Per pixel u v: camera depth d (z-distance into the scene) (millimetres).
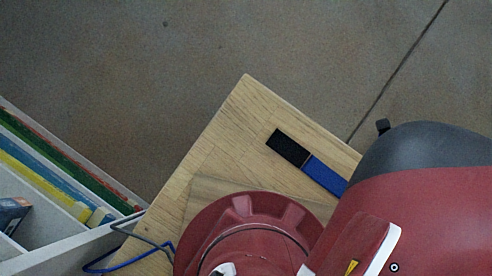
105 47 1870
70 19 1872
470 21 1873
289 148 1059
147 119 1864
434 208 668
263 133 1063
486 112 1866
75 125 1863
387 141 716
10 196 1140
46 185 1360
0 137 1409
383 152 709
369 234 520
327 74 1868
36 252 820
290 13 1873
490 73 1869
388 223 502
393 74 1869
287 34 1871
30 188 1140
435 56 1870
